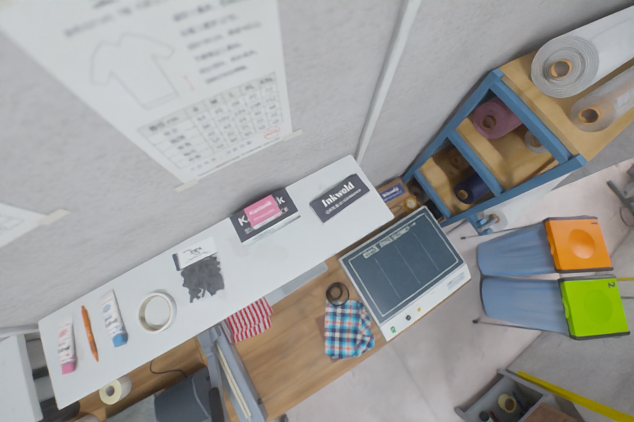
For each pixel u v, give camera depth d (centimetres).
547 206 212.2
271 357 95.6
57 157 21.6
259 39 23.7
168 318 48.2
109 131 22.9
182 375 91.2
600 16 76.3
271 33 23.8
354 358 96.8
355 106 45.7
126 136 24.5
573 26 70.4
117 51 17.4
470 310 178.6
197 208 46.7
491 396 148.0
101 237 36.7
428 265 102.8
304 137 45.8
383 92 43.8
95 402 85.0
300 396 91.0
